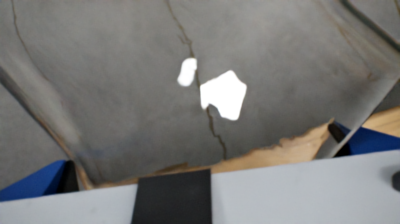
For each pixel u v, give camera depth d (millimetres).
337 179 160
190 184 164
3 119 1433
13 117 1433
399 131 528
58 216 162
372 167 163
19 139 1430
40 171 235
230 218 152
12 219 164
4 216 165
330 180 160
